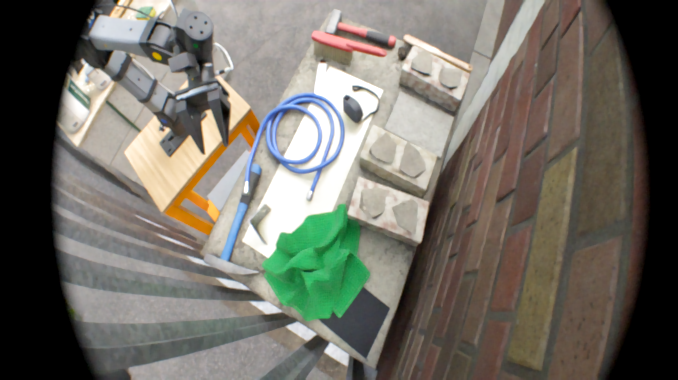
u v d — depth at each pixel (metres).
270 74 1.886
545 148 0.363
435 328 0.577
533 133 0.412
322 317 0.718
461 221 0.672
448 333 0.480
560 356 0.200
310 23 2.012
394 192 0.751
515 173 0.437
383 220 0.729
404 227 0.716
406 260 0.761
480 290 0.415
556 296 0.238
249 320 0.679
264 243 0.754
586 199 0.237
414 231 0.705
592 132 0.256
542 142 0.380
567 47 0.368
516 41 0.720
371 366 0.687
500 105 0.677
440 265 0.724
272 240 0.786
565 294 0.227
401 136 0.857
